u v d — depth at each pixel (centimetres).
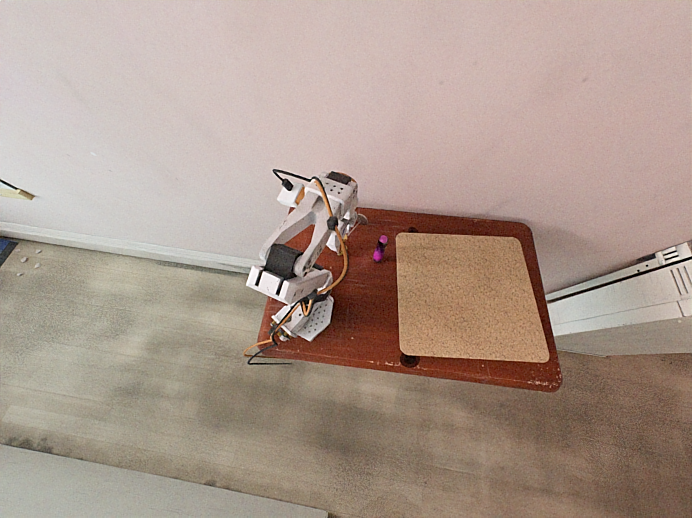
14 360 112.3
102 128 51.4
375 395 106.3
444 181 49.5
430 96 35.1
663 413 103.8
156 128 49.0
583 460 97.6
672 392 106.8
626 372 109.8
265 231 83.5
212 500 86.6
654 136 35.4
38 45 37.7
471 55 30.0
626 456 98.2
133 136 52.1
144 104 44.2
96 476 89.3
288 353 44.9
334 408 104.5
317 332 44.3
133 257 132.0
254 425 102.2
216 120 44.8
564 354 112.7
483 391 106.9
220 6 29.6
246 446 99.4
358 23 29.0
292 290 23.9
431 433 101.0
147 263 130.7
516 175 45.4
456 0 26.0
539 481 95.1
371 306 47.8
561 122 35.6
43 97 46.6
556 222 55.6
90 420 103.2
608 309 70.4
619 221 52.2
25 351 113.8
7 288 125.5
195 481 95.2
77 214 96.4
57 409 104.8
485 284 49.1
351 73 34.0
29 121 53.1
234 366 111.0
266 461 97.5
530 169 43.7
